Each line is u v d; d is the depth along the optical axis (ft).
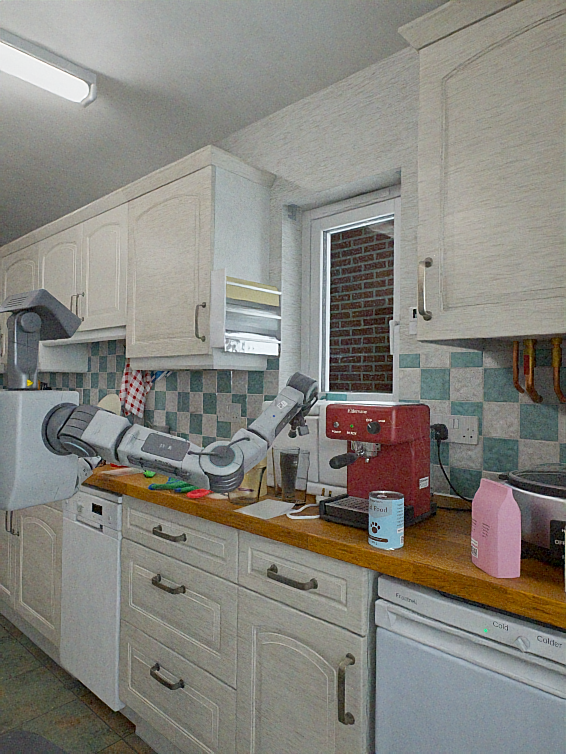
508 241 3.548
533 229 3.438
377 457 4.227
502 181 3.585
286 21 5.219
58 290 9.139
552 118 3.371
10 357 4.054
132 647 5.575
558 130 3.345
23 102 6.805
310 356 6.999
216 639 4.601
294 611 3.961
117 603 5.749
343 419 4.054
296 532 3.876
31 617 7.402
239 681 4.368
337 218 6.731
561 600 2.658
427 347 5.360
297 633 3.934
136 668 5.473
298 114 6.675
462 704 3.047
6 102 6.810
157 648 5.213
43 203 10.676
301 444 5.085
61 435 3.705
